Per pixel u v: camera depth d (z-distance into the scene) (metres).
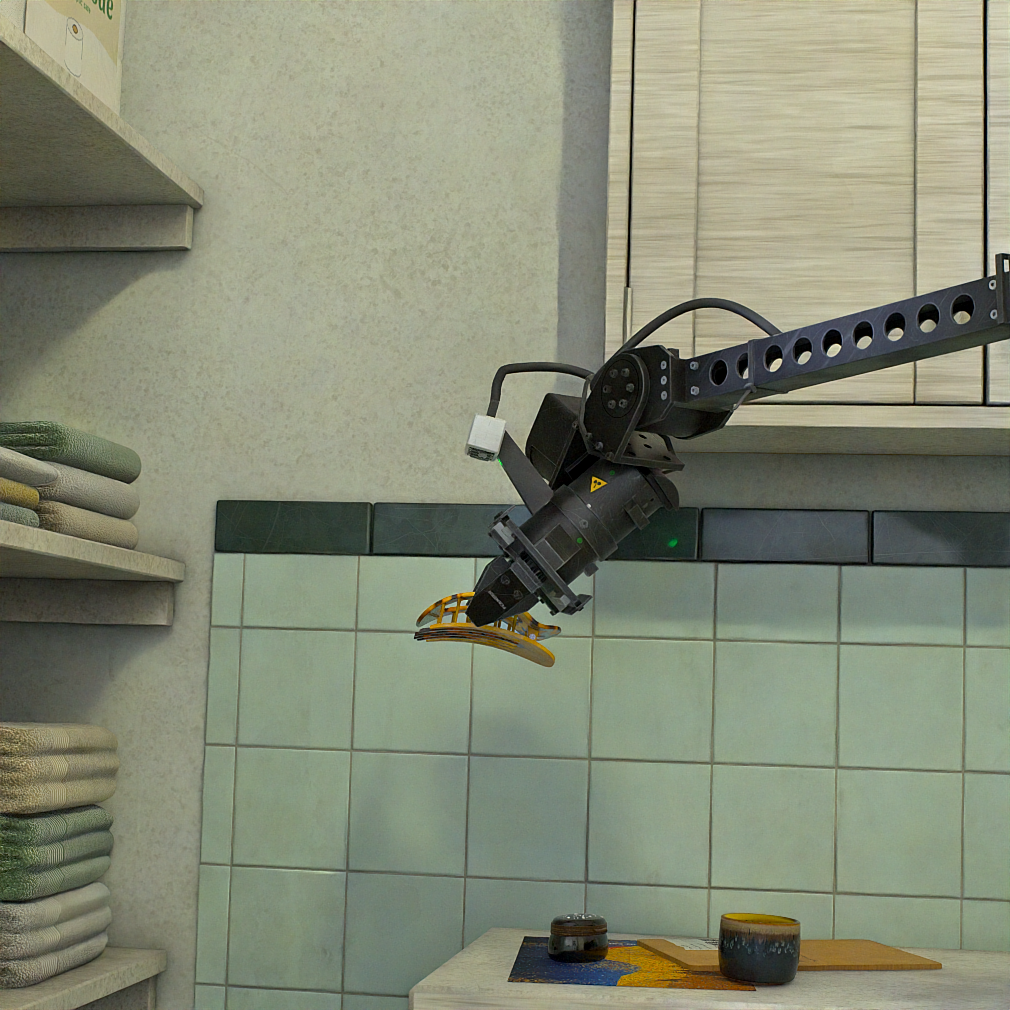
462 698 1.681
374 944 1.670
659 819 1.644
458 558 1.696
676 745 1.648
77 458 1.544
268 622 1.716
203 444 1.750
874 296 1.504
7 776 1.460
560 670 1.671
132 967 1.604
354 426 1.729
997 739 1.607
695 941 1.536
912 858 1.607
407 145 1.750
